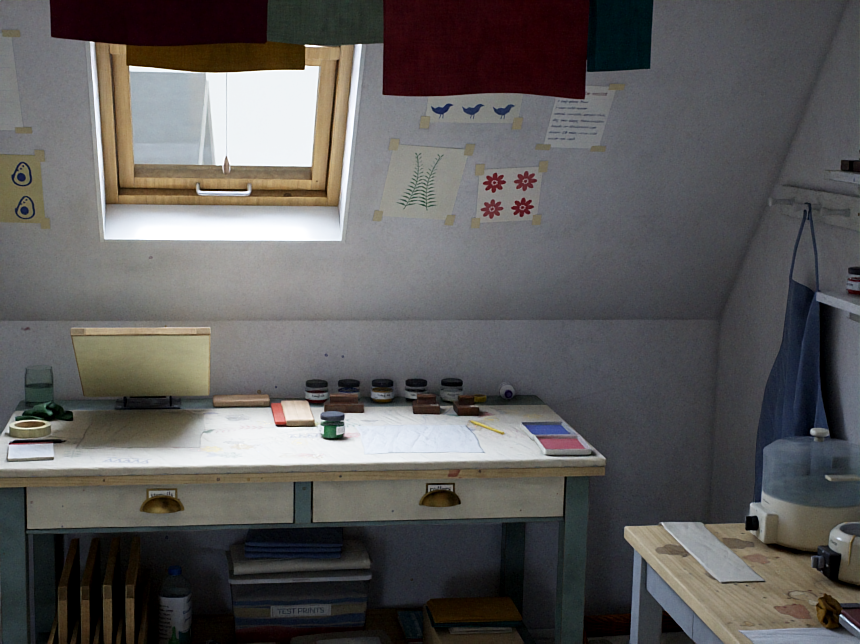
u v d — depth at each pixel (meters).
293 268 4.053
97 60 3.598
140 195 3.960
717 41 3.593
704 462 4.492
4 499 3.404
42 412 3.815
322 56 3.662
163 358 3.731
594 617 4.307
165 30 1.945
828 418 3.660
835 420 3.620
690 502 4.506
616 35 2.301
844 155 3.566
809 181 3.770
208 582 4.306
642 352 4.404
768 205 3.821
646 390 4.425
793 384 3.710
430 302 4.224
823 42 3.631
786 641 2.667
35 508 3.420
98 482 3.406
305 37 2.223
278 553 4.036
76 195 3.758
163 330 3.596
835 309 3.618
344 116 3.821
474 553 4.422
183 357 3.733
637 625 3.334
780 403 3.831
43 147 3.623
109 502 3.446
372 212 3.919
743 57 3.641
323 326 4.238
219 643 4.028
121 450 3.555
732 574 3.033
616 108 3.726
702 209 4.047
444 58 2.005
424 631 3.996
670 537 3.286
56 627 3.686
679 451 4.474
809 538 3.163
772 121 3.819
